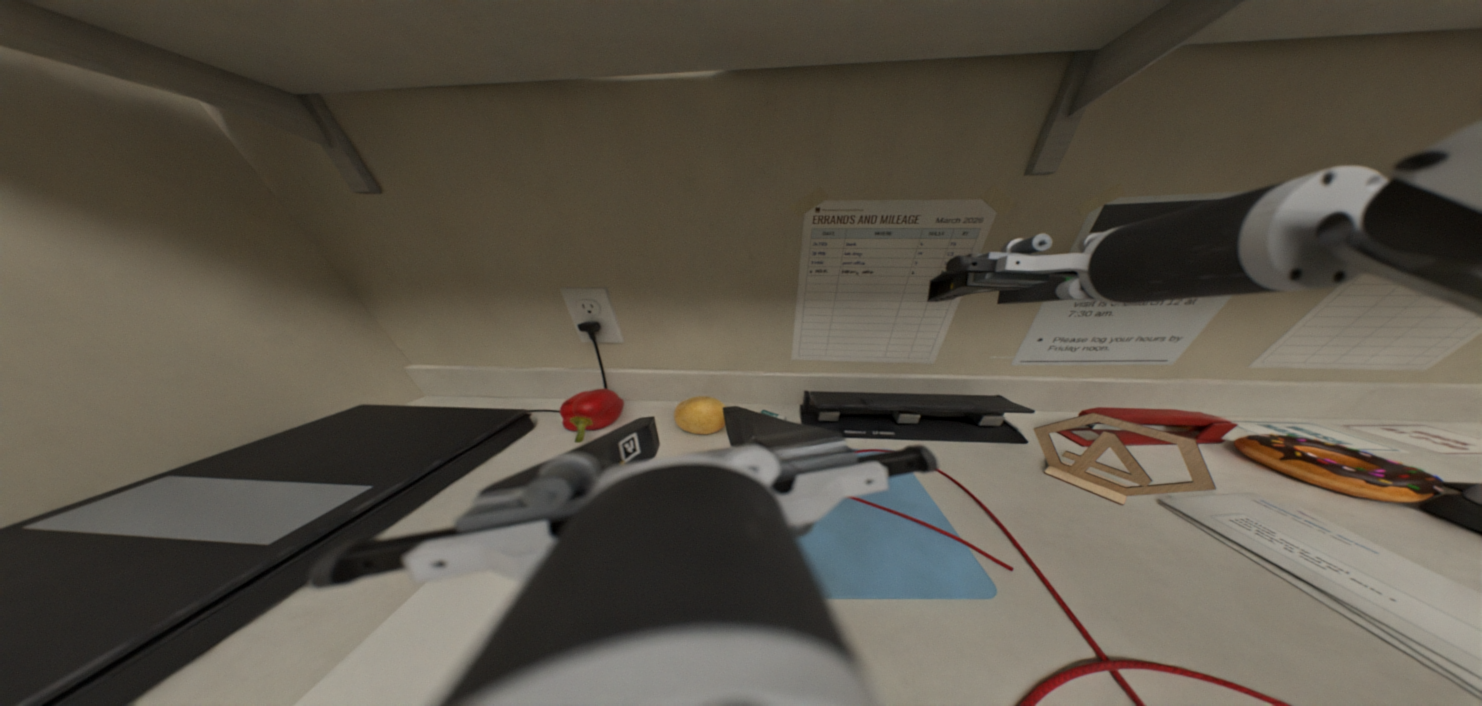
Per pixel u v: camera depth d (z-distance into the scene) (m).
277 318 0.371
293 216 0.380
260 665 0.173
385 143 0.327
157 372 0.300
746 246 0.363
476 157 0.329
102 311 0.275
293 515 0.234
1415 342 0.371
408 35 0.222
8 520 0.243
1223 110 0.268
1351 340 0.376
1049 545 0.242
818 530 0.254
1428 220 0.080
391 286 0.428
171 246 0.305
